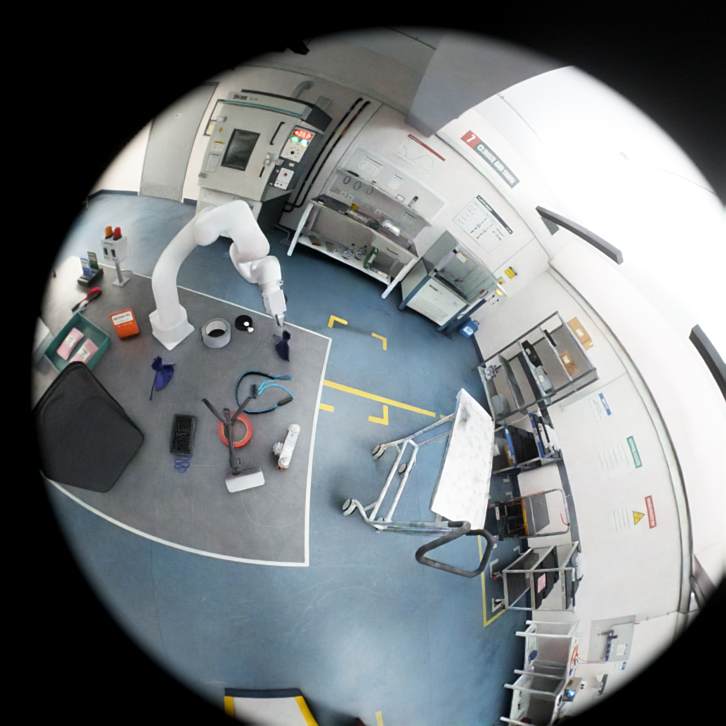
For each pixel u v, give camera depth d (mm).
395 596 1144
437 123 904
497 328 3925
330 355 1938
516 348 3450
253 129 585
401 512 1591
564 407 2487
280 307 588
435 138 1417
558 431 2481
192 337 504
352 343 2191
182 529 278
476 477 966
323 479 1368
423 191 2090
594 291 2177
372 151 1544
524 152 1305
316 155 1498
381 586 1146
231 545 346
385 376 2255
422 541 1546
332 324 2141
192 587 459
